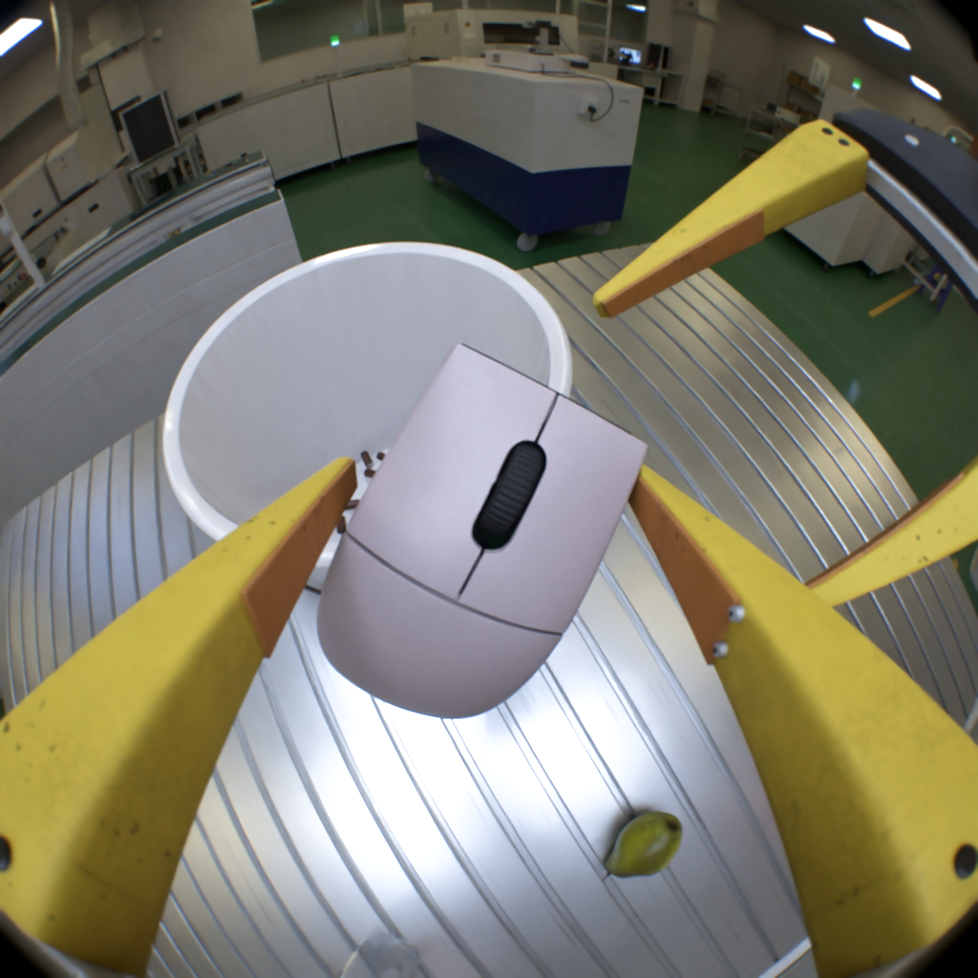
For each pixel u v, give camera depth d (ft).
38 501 1.661
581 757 1.175
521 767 1.167
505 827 1.089
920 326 7.104
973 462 0.185
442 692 0.349
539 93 4.310
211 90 9.804
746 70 16.998
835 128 0.250
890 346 6.380
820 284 7.306
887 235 6.592
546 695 1.287
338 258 1.064
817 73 5.032
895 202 0.242
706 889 0.855
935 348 6.666
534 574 0.319
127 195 6.801
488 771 1.163
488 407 0.319
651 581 1.470
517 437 0.317
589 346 2.062
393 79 8.341
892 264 7.697
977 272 0.171
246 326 1.012
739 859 0.898
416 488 0.317
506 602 0.319
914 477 4.672
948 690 1.025
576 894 0.913
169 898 0.752
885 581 0.210
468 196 8.484
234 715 0.168
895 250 6.970
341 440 1.579
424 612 0.318
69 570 1.484
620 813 1.063
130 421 3.270
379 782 1.138
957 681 1.030
